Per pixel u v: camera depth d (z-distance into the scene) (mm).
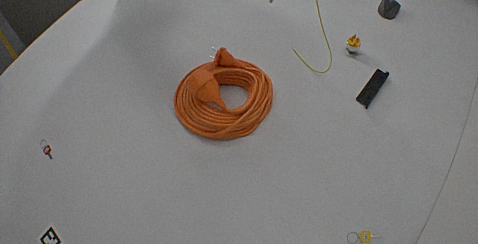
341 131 679
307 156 655
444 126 658
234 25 875
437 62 760
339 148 658
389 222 561
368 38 818
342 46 807
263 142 681
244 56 811
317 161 647
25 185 658
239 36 850
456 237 363
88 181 658
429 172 604
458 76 731
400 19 854
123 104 763
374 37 819
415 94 712
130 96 774
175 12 929
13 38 2400
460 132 644
